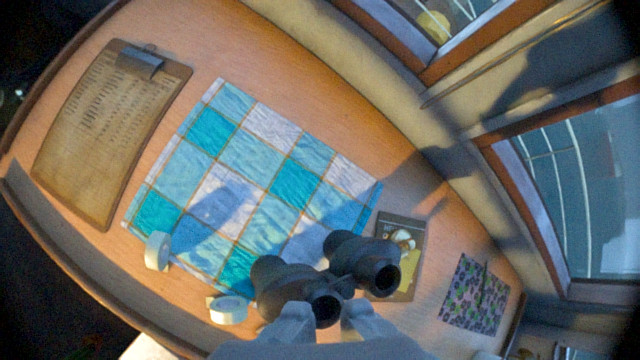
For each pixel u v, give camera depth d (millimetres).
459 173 435
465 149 376
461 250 465
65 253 216
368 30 304
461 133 345
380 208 409
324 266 356
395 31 290
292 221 353
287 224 350
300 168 372
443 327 417
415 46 298
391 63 329
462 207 485
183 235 296
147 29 317
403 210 425
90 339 660
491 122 286
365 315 105
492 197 413
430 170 466
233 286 306
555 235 402
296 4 337
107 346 748
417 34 308
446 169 454
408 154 452
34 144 212
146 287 262
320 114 401
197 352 253
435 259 434
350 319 104
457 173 439
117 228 262
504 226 449
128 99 290
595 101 139
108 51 281
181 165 311
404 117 420
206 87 343
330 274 249
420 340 393
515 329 490
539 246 390
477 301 463
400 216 414
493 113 281
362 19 293
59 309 669
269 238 337
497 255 516
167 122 313
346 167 399
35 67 735
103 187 259
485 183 400
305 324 103
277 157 363
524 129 253
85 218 241
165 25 330
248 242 326
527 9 140
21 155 197
